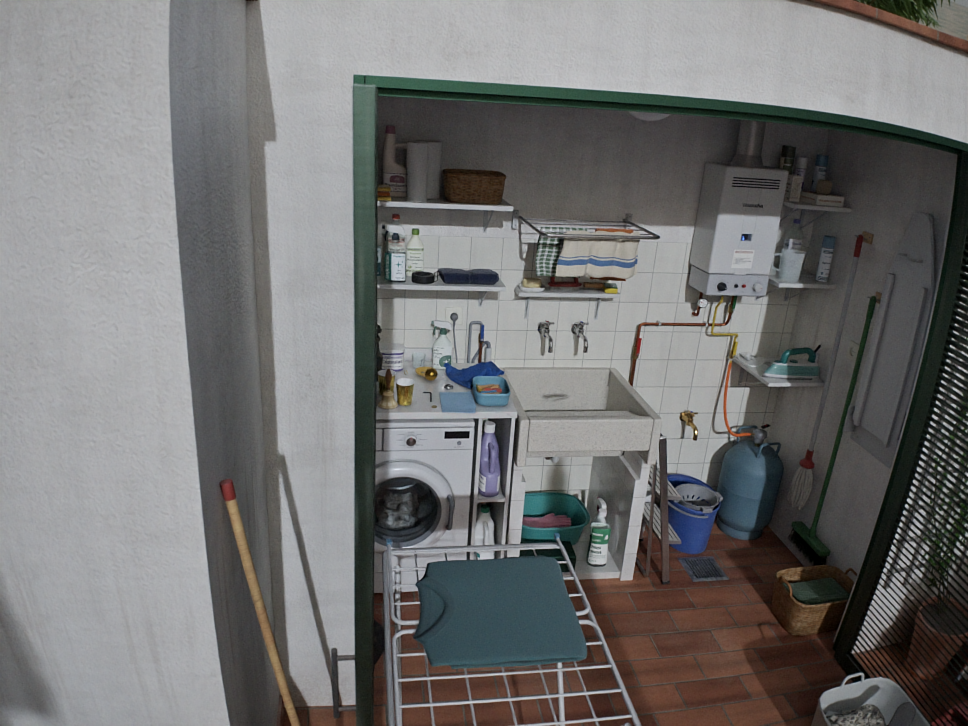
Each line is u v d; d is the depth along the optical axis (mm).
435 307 3319
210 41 1344
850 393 3088
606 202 3260
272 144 1851
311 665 2462
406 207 3138
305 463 2186
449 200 2936
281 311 2009
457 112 3029
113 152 1092
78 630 1389
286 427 2135
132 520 1318
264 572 2158
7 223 1099
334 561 2325
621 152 3189
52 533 1305
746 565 3487
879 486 2954
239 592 1724
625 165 3213
